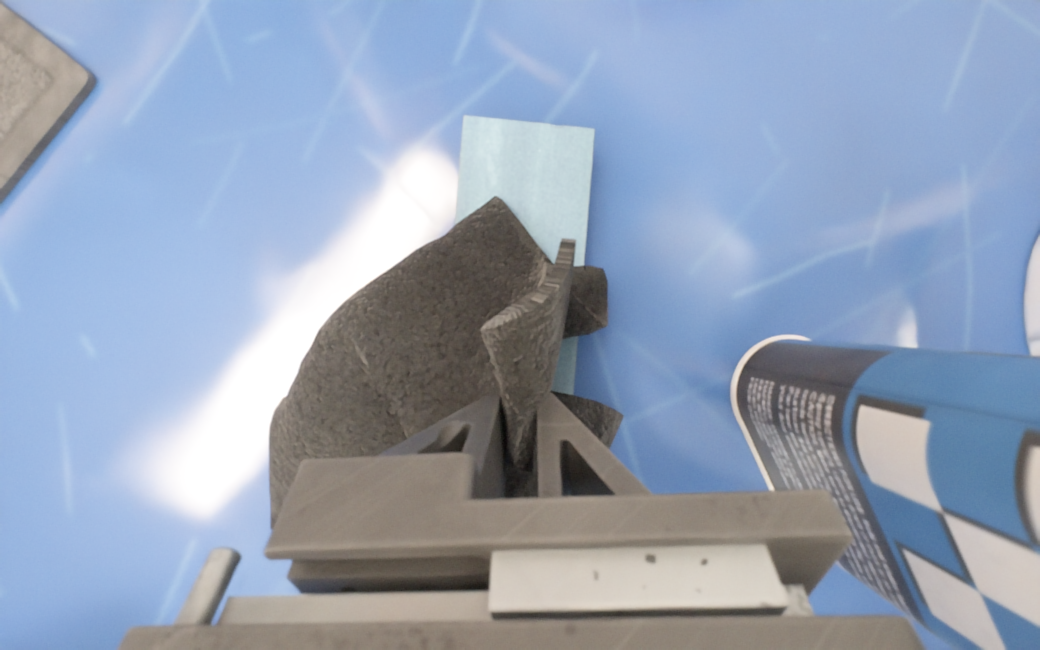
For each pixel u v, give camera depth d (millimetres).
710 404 207
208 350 197
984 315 212
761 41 207
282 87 198
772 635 57
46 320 194
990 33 212
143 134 195
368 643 60
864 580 167
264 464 198
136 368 195
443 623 61
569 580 66
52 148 194
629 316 205
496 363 112
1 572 193
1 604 193
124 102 195
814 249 208
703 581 64
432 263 164
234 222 197
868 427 132
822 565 71
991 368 111
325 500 76
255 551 198
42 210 194
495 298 160
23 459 194
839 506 160
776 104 207
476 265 163
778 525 67
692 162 206
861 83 209
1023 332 213
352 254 199
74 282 194
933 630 141
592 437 112
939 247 211
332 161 199
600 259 204
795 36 208
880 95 209
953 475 107
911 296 211
